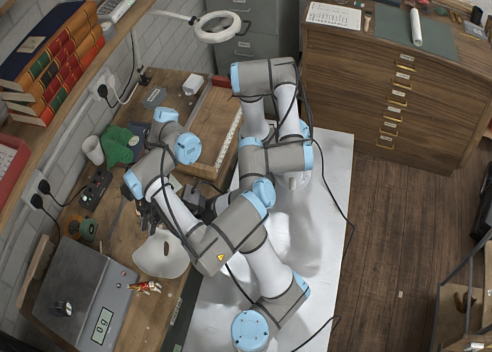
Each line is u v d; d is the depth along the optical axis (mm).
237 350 883
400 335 1650
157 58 1700
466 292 1519
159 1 1569
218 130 1298
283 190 1161
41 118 767
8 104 798
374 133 2083
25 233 1031
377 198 2116
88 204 1150
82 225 1070
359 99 1926
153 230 885
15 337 980
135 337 928
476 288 1546
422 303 1723
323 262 1016
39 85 727
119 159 1249
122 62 1426
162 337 940
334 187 1148
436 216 1996
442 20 1655
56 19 818
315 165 1201
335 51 1739
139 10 1056
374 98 1875
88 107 1277
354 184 2187
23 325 1031
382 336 1665
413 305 1727
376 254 1923
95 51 924
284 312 770
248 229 676
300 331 914
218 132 1293
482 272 1743
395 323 1691
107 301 939
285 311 771
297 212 1113
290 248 1051
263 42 2058
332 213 1099
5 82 718
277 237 1075
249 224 676
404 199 2090
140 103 1446
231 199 785
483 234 1731
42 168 1081
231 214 675
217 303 980
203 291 1003
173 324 1059
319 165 1200
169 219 681
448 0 1739
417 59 1556
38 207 1026
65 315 836
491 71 1408
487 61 1452
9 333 947
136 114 1412
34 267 998
